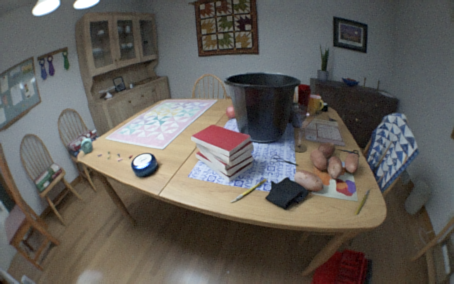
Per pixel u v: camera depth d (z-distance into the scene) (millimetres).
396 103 1378
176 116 1071
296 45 1875
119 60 1702
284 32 1832
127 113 1902
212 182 543
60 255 651
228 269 861
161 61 2532
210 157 574
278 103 611
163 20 2131
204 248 1003
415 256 448
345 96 1621
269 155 653
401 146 519
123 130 949
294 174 547
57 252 659
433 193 669
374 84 1725
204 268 868
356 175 500
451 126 495
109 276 689
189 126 931
